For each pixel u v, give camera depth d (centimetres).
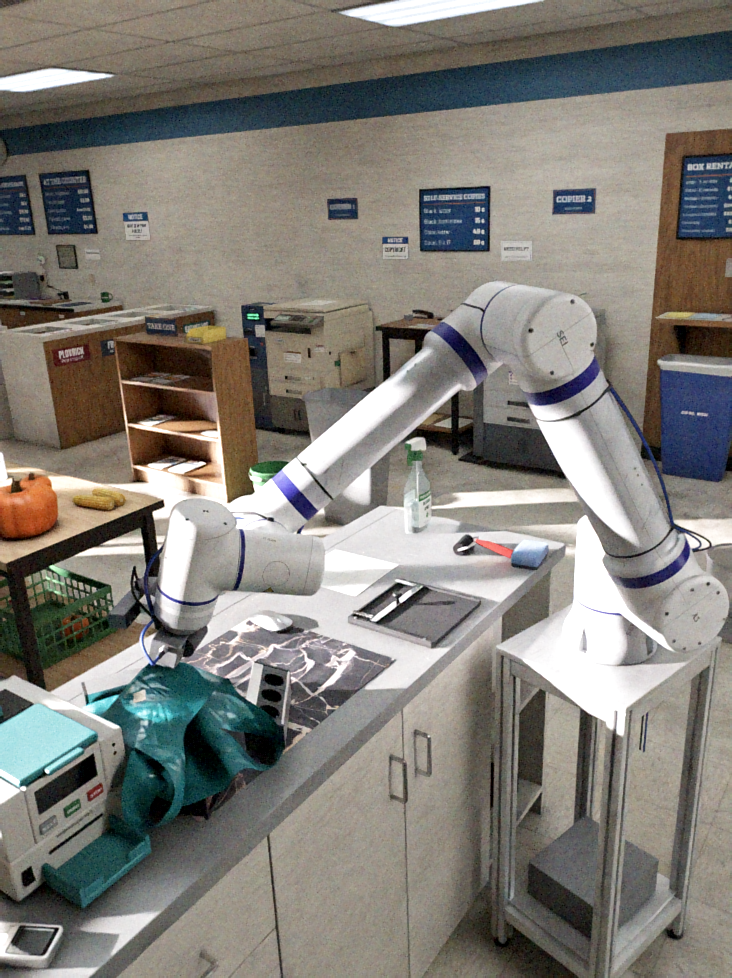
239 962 130.1
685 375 510.7
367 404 142.1
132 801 123.0
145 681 136.2
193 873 118.6
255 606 195.9
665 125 504.3
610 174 531.2
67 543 278.5
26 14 418.6
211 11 429.2
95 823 123.1
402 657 171.7
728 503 489.4
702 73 484.7
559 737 287.4
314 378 632.0
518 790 247.3
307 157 659.5
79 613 339.3
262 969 135.8
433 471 567.5
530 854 237.5
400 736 162.8
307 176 664.9
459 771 189.8
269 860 133.2
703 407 511.7
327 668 168.5
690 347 534.9
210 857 121.4
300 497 140.3
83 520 293.3
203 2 408.4
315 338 619.8
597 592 170.0
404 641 177.8
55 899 115.2
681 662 172.3
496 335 132.5
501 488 529.7
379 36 515.9
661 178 514.5
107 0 397.2
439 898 192.2
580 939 192.6
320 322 607.7
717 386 502.2
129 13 425.9
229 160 705.6
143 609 130.5
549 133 545.5
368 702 156.9
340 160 642.9
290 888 138.8
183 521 120.8
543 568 212.2
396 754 162.6
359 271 663.7
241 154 696.3
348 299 659.8
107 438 681.9
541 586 227.6
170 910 113.9
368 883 161.7
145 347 560.4
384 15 450.7
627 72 507.5
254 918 131.5
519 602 233.3
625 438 138.2
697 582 148.6
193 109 711.3
